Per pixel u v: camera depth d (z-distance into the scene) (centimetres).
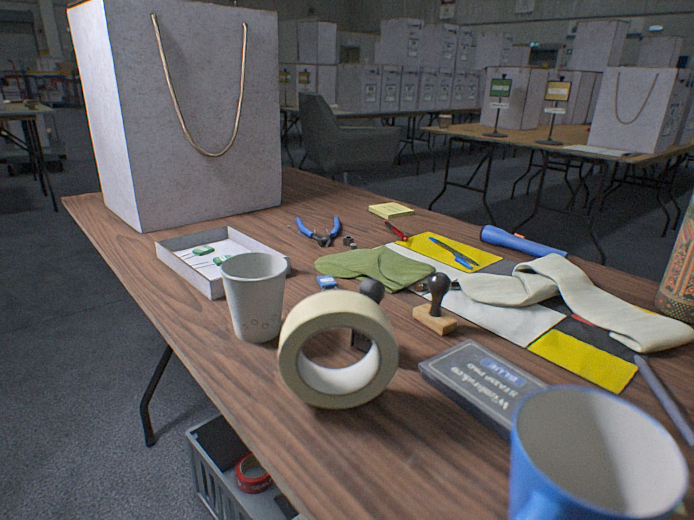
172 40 77.0
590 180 491.1
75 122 862.4
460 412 42.0
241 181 95.6
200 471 107.9
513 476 26.7
